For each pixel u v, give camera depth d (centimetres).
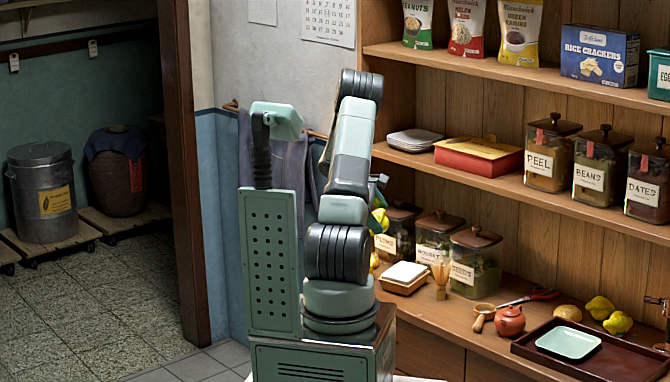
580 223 239.8
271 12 321.1
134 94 529.4
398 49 251.4
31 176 455.7
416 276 251.1
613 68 204.9
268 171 167.8
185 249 374.8
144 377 363.6
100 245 497.2
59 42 487.2
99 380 360.8
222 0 342.5
